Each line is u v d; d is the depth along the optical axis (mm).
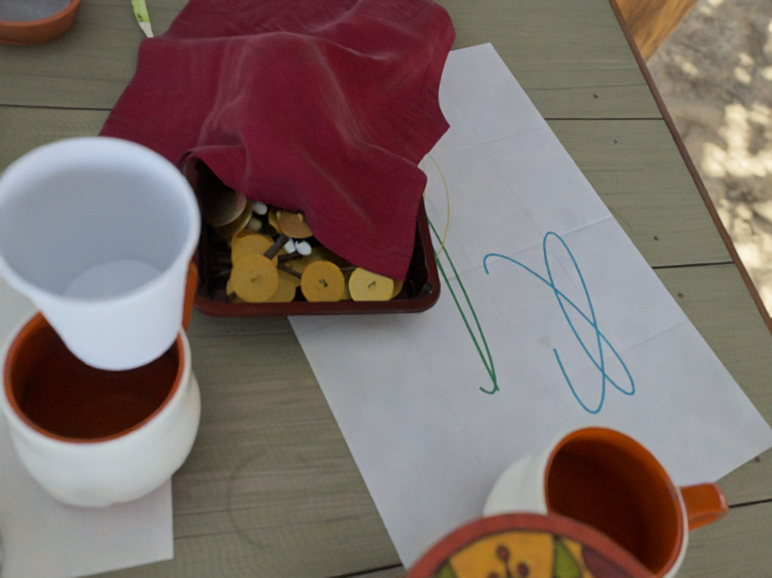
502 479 440
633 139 731
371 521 473
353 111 631
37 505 431
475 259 604
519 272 609
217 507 454
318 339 530
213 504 454
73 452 339
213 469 465
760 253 1793
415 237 563
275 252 529
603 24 817
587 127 724
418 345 548
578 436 410
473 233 618
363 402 513
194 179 528
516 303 591
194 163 535
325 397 508
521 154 682
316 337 530
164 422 360
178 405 367
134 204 345
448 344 555
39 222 325
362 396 515
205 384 492
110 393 459
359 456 492
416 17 700
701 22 2241
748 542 533
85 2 641
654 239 667
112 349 335
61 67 599
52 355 406
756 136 2023
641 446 411
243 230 539
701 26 2231
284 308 492
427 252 547
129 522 438
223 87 580
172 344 393
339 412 505
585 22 811
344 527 467
